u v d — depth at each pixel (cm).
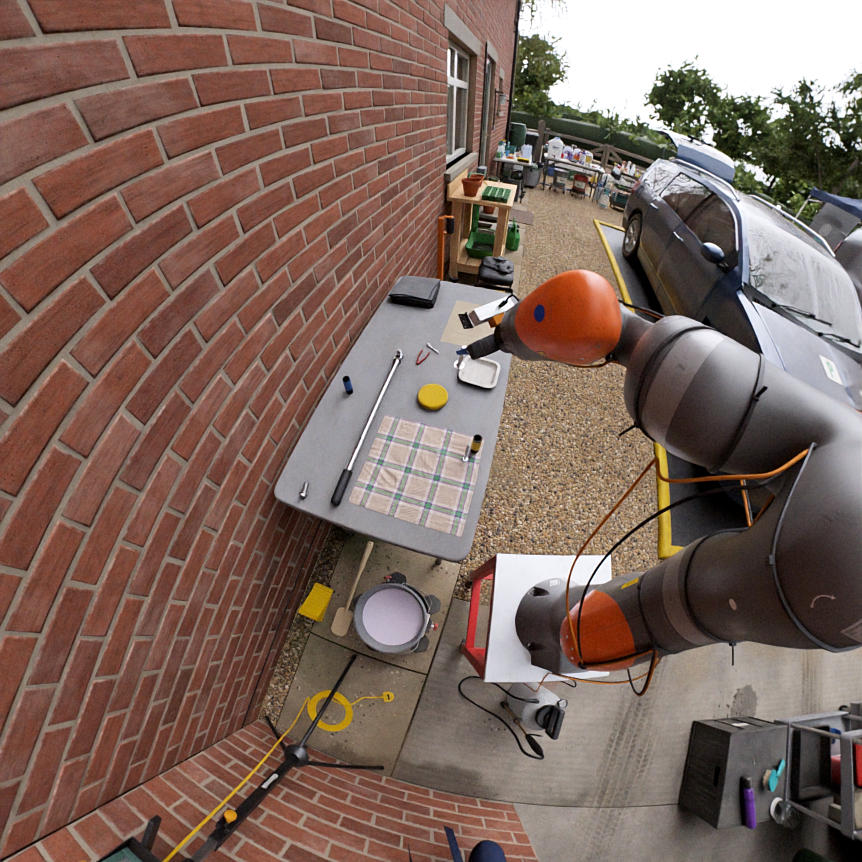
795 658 80.4
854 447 9.2
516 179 410.0
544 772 80.2
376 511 84.4
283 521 106.4
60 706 21.4
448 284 143.3
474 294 138.5
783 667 80.2
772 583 11.0
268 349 78.6
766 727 54.2
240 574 83.1
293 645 119.2
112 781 25.2
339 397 106.2
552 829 61.7
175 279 43.3
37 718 16.9
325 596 131.7
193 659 59.9
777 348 102.0
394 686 109.7
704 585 19.7
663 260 218.0
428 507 84.8
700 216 168.3
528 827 63.9
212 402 62.7
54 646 23.6
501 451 176.9
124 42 13.8
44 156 14.1
